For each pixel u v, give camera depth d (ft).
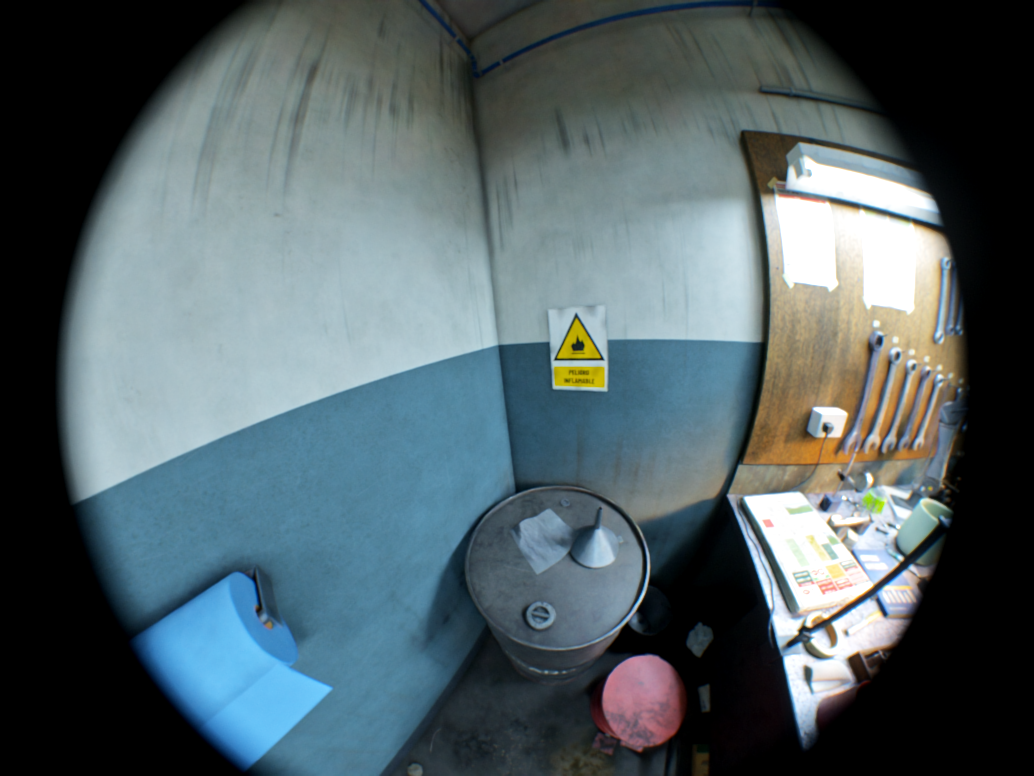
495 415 2.763
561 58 1.113
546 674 1.412
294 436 0.831
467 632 2.090
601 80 1.109
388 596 1.213
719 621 1.485
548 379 2.577
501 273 2.470
